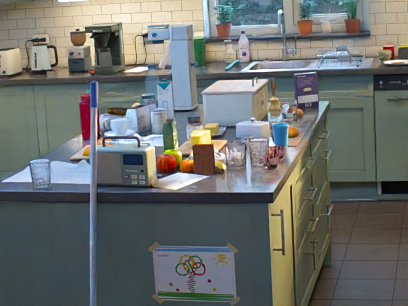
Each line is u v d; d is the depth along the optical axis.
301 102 4.911
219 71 6.552
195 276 3.434
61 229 3.538
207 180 3.538
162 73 6.642
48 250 3.565
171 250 3.441
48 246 3.563
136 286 3.499
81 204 3.501
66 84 6.782
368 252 5.375
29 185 3.630
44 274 3.587
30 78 6.852
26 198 3.548
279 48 6.965
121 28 6.955
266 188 3.364
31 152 6.935
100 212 3.487
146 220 3.447
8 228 3.593
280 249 3.395
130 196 3.442
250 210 3.344
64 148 4.290
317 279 5.006
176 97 5.068
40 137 6.898
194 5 7.070
